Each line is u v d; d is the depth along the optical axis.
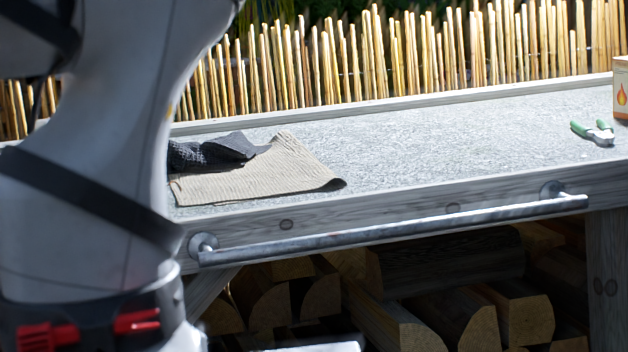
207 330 1.619
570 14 6.581
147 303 0.614
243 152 1.432
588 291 1.415
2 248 0.612
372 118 1.807
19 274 0.605
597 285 1.387
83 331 0.584
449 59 2.073
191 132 1.771
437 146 1.501
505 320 1.473
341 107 1.856
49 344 0.574
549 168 1.287
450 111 1.817
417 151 1.474
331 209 1.209
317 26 6.707
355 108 1.849
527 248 1.774
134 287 0.614
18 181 0.595
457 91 1.946
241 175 1.387
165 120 0.628
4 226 0.604
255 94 1.993
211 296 1.235
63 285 0.598
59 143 0.602
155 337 0.611
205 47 0.648
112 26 0.592
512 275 1.549
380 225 1.164
